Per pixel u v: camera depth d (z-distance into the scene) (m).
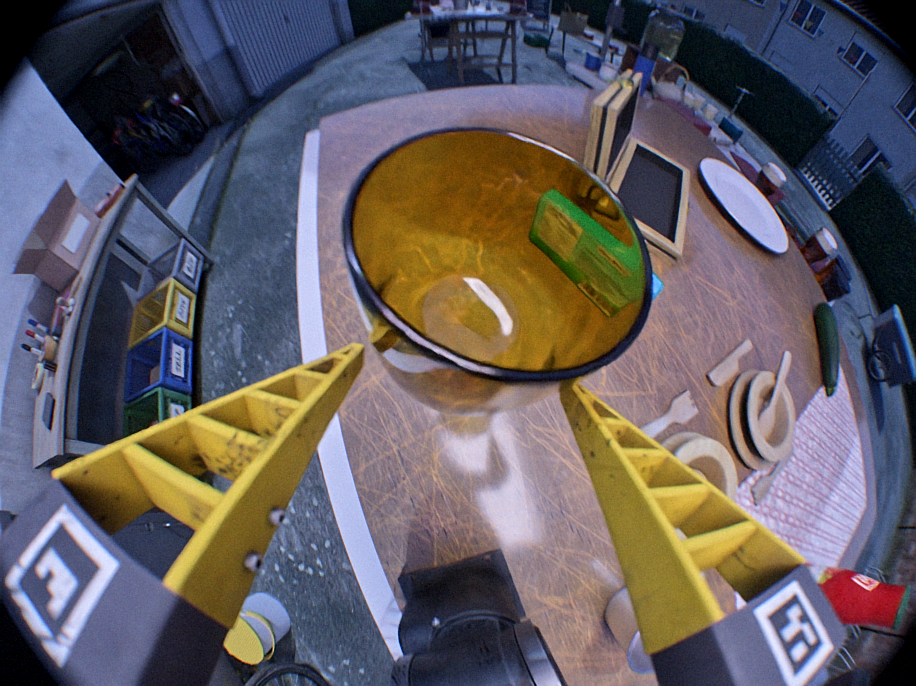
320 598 0.814
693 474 0.054
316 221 0.344
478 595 0.157
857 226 1.592
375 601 0.199
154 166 1.988
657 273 0.320
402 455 0.248
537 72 2.351
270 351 1.178
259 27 1.713
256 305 1.262
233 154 1.864
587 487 0.238
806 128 1.752
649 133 0.462
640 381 0.272
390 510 0.230
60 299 0.320
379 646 0.746
